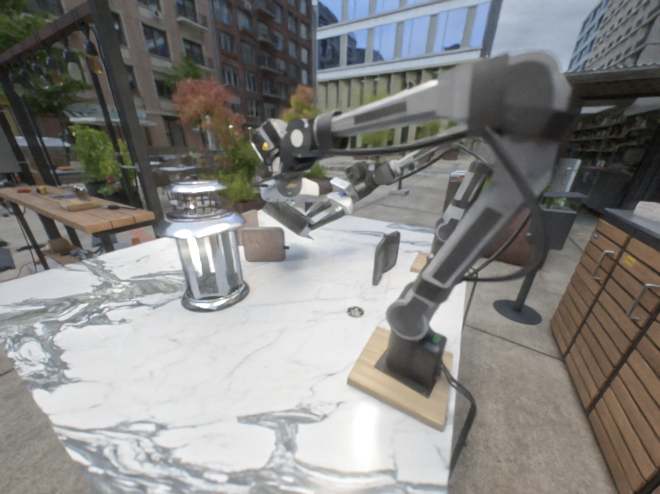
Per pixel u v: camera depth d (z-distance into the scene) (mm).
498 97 215
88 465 304
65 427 344
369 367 424
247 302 624
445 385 394
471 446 1126
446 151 645
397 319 359
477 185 669
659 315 935
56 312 576
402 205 5808
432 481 294
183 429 344
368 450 323
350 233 1133
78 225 1067
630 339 1044
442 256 307
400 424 354
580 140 8598
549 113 202
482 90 221
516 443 1140
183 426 347
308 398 389
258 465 306
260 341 500
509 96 214
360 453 320
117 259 844
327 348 485
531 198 214
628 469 909
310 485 289
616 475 953
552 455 1098
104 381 411
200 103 3655
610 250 1320
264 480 293
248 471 300
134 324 542
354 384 401
